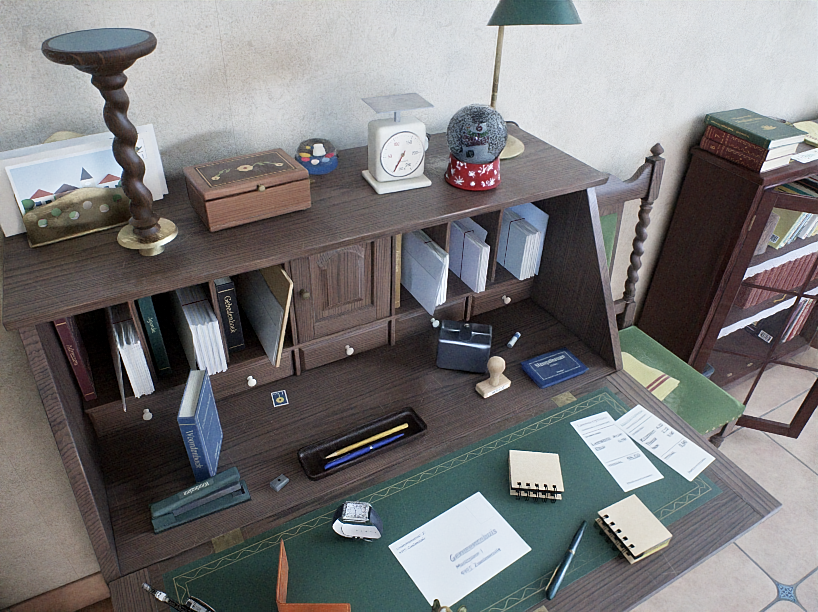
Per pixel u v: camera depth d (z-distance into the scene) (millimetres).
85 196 805
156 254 792
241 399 1032
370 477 910
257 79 982
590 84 1342
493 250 1178
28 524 1243
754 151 1461
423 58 1108
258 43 952
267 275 1003
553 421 1013
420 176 992
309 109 1054
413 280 1164
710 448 974
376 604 752
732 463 950
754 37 1529
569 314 1202
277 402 1029
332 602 752
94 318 1036
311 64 1012
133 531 821
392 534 833
